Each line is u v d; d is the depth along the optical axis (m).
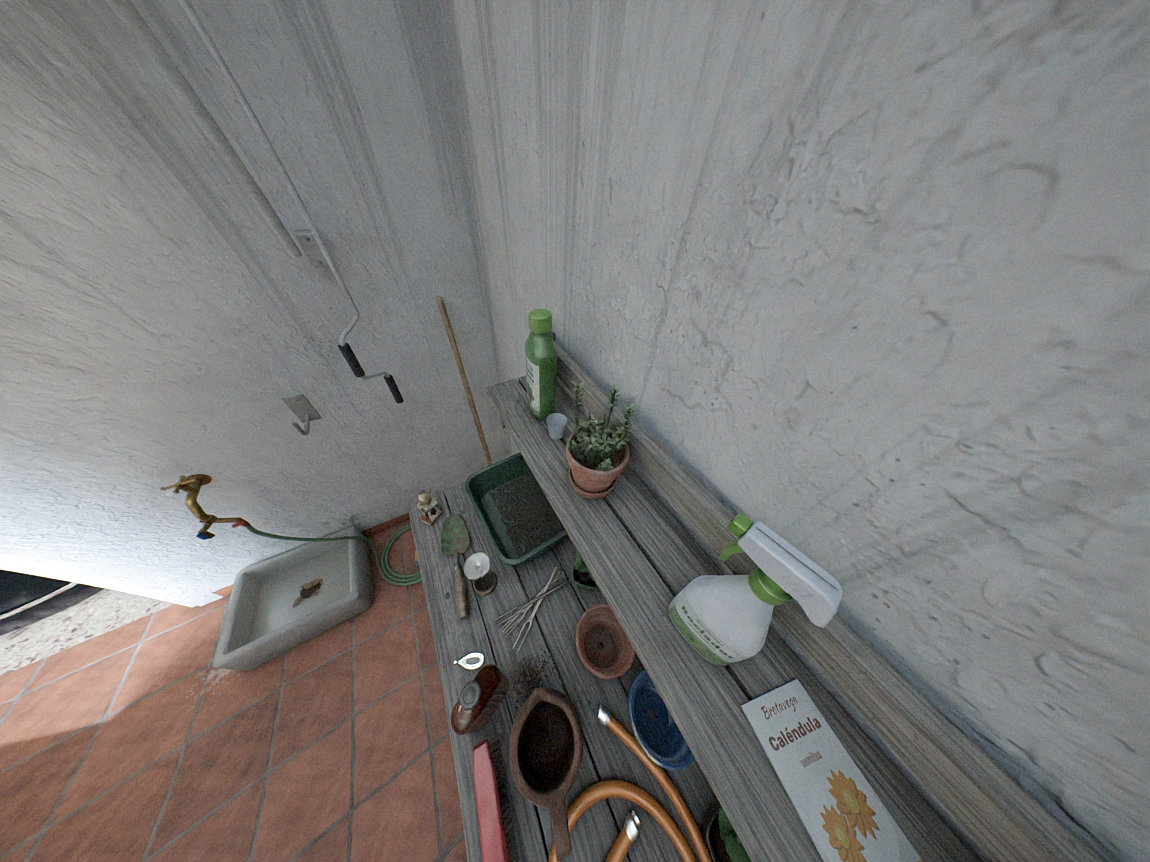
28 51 0.586
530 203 0.649
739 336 0.337
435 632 0.700
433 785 1.098
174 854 1.036
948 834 0.325
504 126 0.640
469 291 1.124
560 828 0.419
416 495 1.689
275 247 0.818
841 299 0.252
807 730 0.357
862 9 0.208
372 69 0.721
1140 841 0.241
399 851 1.017
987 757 0.268
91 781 1.139
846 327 0.254
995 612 0.243
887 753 0.360
